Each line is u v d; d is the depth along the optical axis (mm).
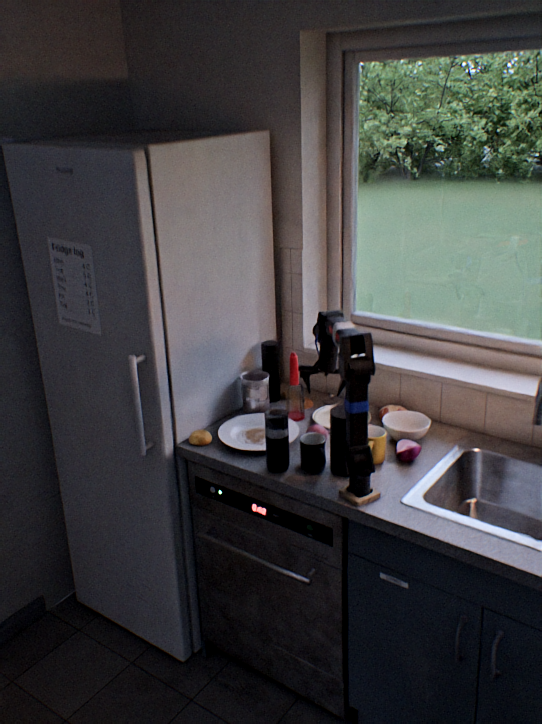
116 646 2795
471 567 1854
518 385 2281
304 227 2542
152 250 2111
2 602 2809
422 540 1870
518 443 2286
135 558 2621
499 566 1755
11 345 2608
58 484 2912
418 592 1987
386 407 2454
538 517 2195
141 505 2495
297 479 2128
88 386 2462
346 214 2609
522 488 2202
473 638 1923
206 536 2358
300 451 2167
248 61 2456
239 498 2283
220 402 2517
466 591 1888
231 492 2297
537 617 1785
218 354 2455
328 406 2547
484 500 2288
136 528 2558
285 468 2164
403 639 2076
